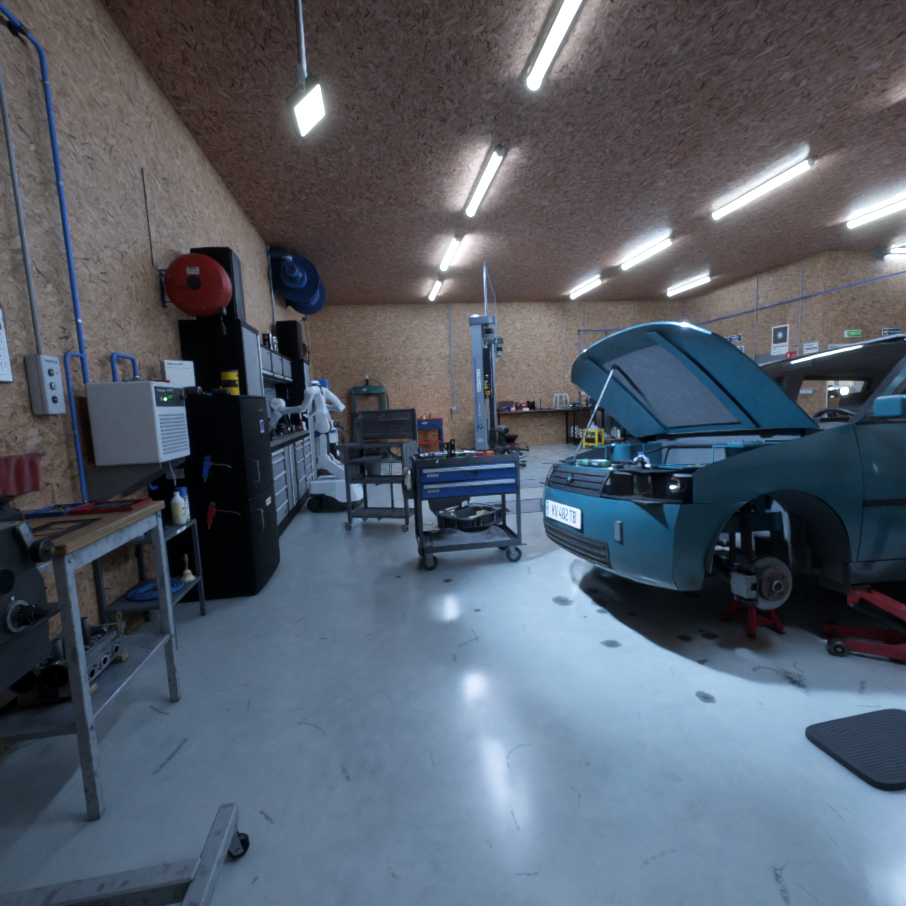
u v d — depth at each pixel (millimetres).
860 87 4064
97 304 2643
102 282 2707
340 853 1358
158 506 1993
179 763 1736
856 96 4187
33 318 2094
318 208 5979
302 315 10553
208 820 1489
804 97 4161
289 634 2685
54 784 1668
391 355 11969
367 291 10419
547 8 3079
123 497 2773
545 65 3483
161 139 3641
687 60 3623
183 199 4004
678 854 1312
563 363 12683
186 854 1379
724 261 9327
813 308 9239
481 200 5958
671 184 5758
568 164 5142
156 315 3359
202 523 3160
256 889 1269
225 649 2550
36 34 2291
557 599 2986
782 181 5642
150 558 3056
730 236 7821
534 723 1860
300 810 1509
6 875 1345
